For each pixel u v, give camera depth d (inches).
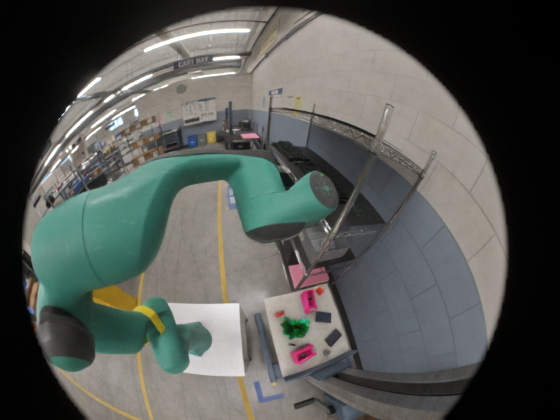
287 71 37.51
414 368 13.99
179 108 107.49
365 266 35.74
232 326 26.11
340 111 26.72
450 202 9.21
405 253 21.93
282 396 32.14
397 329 22.92
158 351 10.16
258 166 8.47
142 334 8.56
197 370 20.08
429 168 11.44
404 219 21.00
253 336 44.30
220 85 97.54
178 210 76.91
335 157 38.06
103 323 5.14
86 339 2.21
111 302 29.20
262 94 83.48
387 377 7.42
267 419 26.50
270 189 8.54
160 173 4.54
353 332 41.12
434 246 14.35
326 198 8.01
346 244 35.19
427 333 13.91
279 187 8.91
